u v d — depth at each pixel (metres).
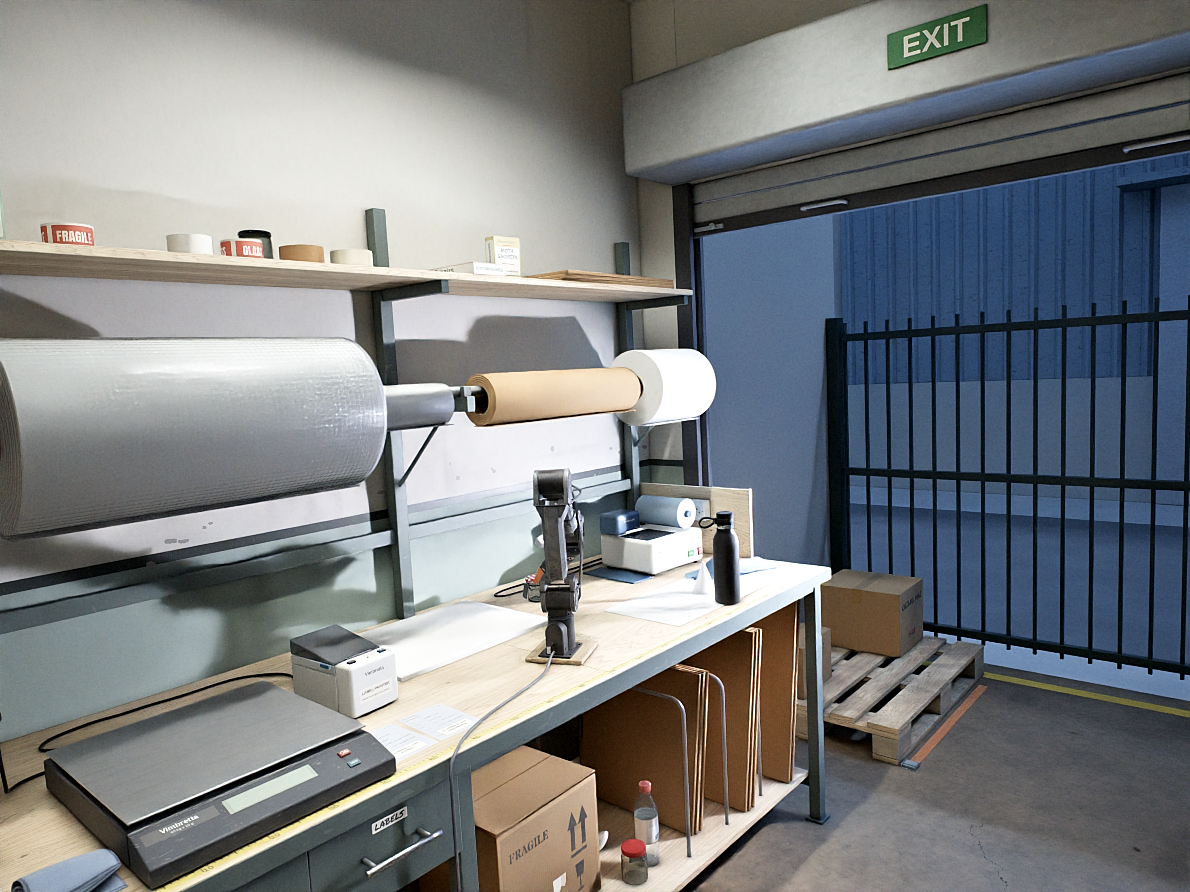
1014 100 2.178
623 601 2.361
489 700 1.691
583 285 2.418
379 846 1.356
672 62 2.945
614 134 2.994
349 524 2.196
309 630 2.115
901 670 3.583
